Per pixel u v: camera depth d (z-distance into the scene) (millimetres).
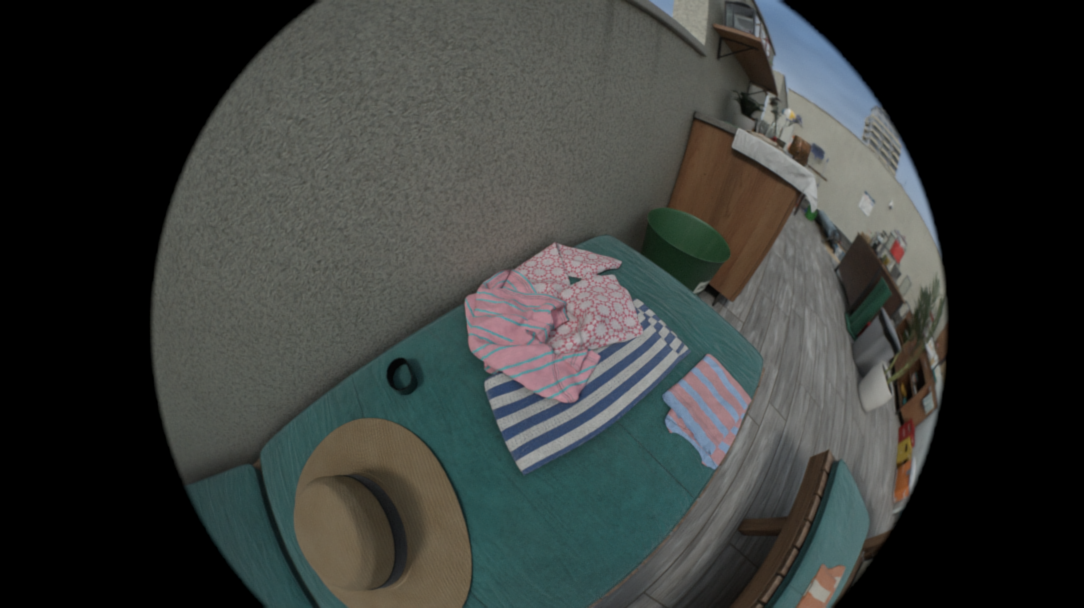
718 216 802
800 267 1477
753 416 716
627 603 365
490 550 242
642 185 738
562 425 344
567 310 485
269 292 209
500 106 298
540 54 245
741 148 539
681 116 576
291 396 324
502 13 146
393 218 324
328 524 148
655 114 510
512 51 220
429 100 223
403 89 185
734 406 363
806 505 256
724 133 564
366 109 172
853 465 423
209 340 109
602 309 429
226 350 152
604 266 564
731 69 466
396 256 374
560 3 153
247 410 219
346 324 370
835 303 1248
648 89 421
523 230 549
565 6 162
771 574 170
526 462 312
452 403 375
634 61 328
